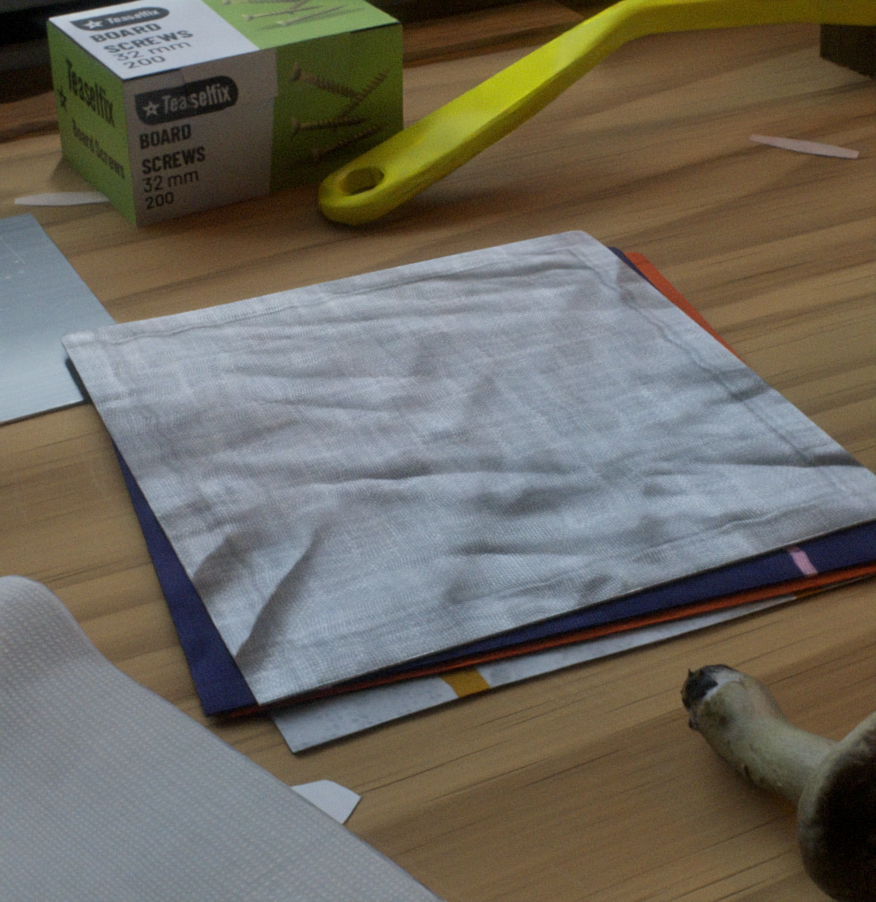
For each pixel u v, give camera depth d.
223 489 0.405
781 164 0.572
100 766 0.327
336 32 0.538
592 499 0.402
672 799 0.327
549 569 0.380
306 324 0.471
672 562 0.382
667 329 0.469
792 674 0.357
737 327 0.479
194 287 0.498
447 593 0.372
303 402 0.437
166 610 0.374
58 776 0.325
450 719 0.346
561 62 0.552
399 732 0.342
